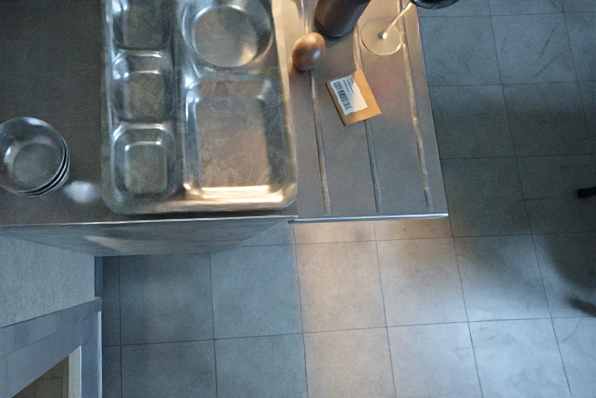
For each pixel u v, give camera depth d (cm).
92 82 54.0
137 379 131.1
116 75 51.2
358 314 142.8
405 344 142.4
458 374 142.3
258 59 52.5
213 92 53.2
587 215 159.4
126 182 50.8
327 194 59.7
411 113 64.2
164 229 60.4
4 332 57.7
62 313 87.5
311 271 144.0
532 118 165.5
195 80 51.1
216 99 54.1
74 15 55.6
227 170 52.5
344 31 63.5
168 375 132.3
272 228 145.5
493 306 148.5
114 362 131.4
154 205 47.7
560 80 170.1
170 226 57.0
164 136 50.7
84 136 52.5
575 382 146.1
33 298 70.9
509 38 171.7
